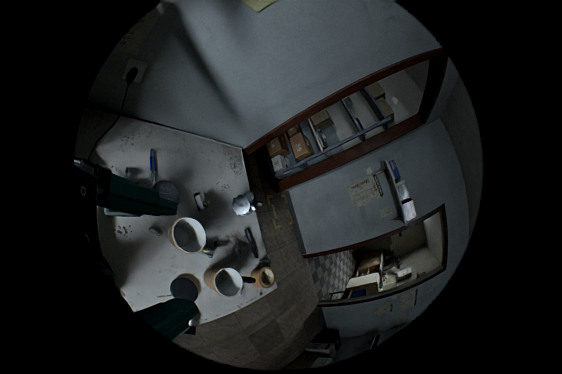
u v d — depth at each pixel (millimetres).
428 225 2805
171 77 345
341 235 1860
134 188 60
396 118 1592
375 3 173
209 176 609
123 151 324
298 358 776
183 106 479
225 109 576
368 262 3620
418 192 1339
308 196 2227
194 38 260
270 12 249
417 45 297
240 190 719
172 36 218
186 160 545
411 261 2784
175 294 268
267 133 817
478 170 460
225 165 706
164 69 305
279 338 979
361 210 1767
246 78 465
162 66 291
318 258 2412
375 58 435
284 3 224
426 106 934
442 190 1103
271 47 370
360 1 187
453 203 942
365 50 400
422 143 1351
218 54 343
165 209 88
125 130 342
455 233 800
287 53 403
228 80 450
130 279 182
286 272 1696
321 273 2280
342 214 1906
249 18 257
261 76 474
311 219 2147
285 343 957
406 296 998
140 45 175
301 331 1244
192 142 598
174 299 74
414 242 3441
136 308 123
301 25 304
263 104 613
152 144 436
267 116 694
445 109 912
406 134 1428
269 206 2023
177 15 162
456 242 734
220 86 463
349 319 1386
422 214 1252
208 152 652
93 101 180
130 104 335
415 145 1417
